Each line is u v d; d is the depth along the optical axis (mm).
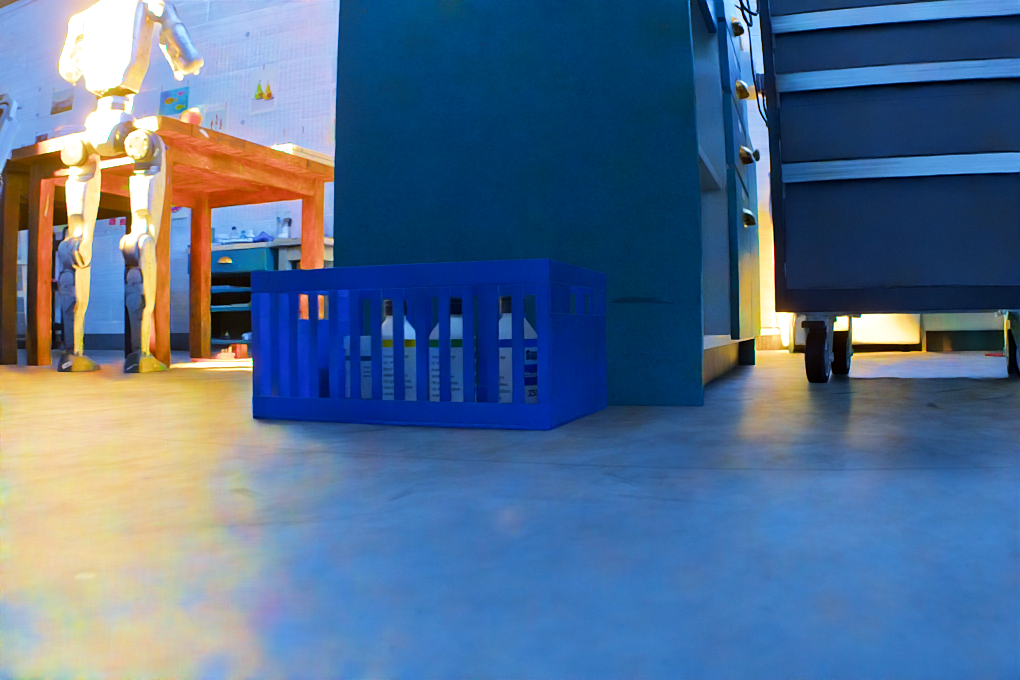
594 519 498
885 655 257
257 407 1086
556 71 1284
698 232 1213
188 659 266
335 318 1045
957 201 1429
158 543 423
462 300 989
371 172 1389
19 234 5967
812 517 476
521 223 1303
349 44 1406
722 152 1669
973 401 1129
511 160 1308
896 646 264
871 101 1508
